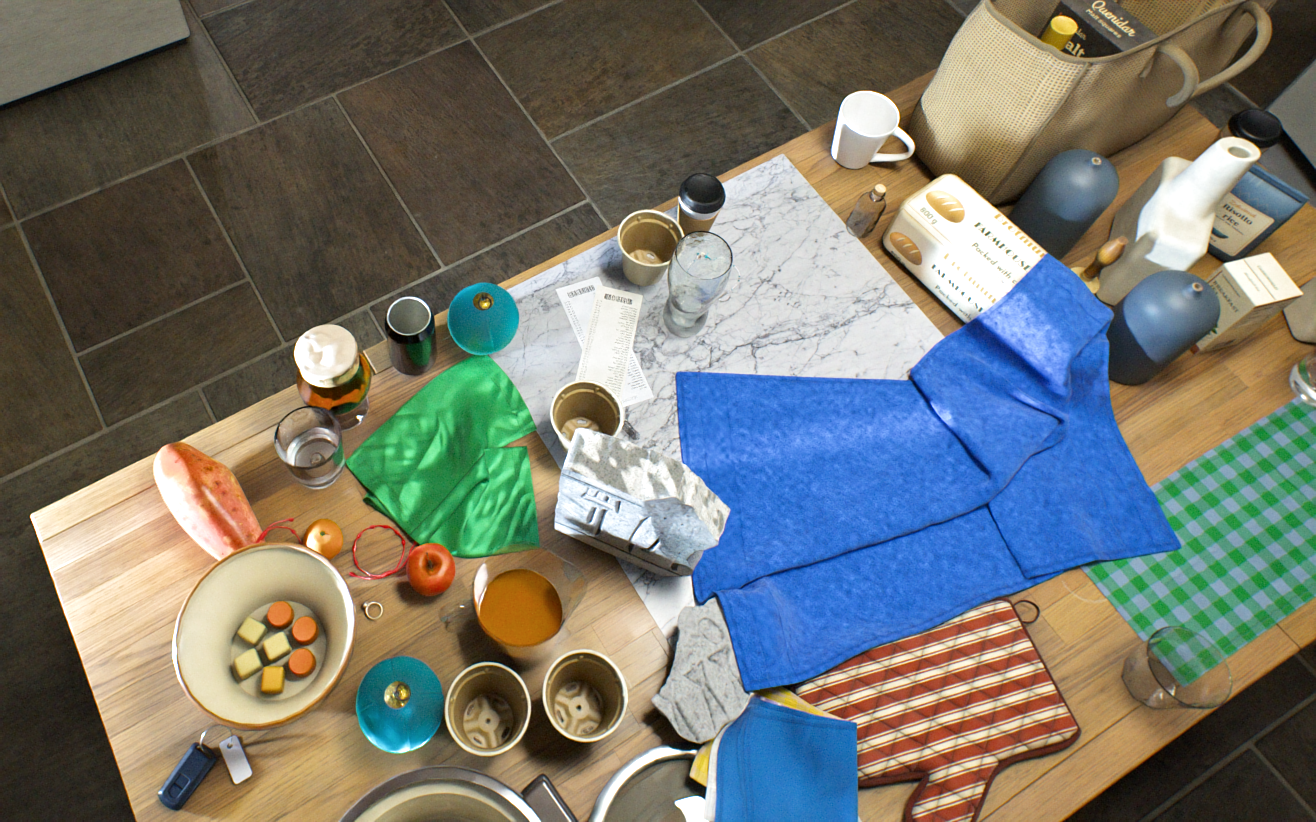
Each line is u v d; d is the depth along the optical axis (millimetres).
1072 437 1488
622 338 1549
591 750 1275
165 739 1272
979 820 1252
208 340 2551
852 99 1676
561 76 2992
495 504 1419
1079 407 1502
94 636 1329
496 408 1489
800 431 1480
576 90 2968
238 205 2747
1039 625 1363
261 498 1419
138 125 2868
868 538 1389
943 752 1258
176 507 1339
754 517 1417
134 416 2453
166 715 1285
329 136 2866
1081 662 1342
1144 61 1430
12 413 2448
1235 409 1520
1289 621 1377
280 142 2852
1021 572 1392
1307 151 2615
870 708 1283
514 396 1498
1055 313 1458
